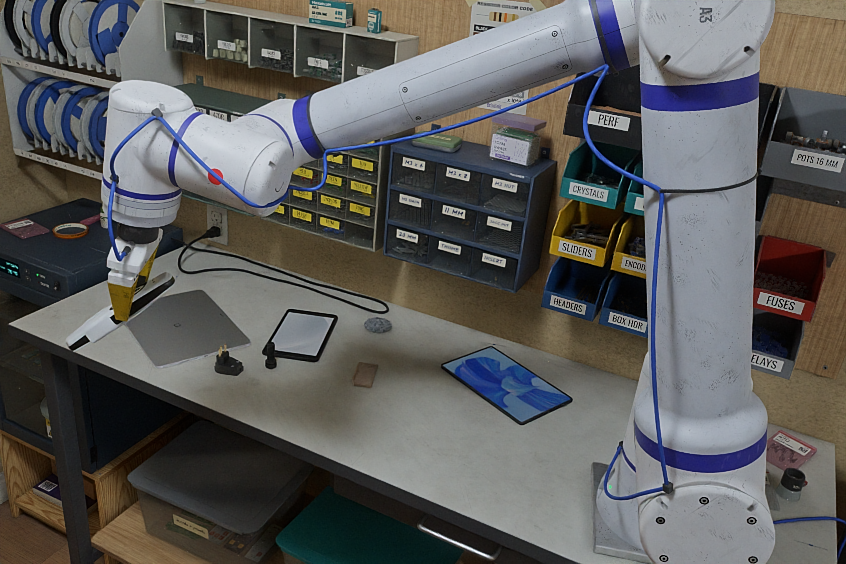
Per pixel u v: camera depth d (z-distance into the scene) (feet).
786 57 4.246
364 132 3.277
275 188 3.088
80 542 6.244
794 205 4.497
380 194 5.228
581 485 4.306
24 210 7.079
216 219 6.679
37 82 6.479
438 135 5.107
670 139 2.524
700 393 2.842
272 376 5.015
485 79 3.051
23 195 7.026
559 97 4.901
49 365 5.493
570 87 4.846
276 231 6.430
